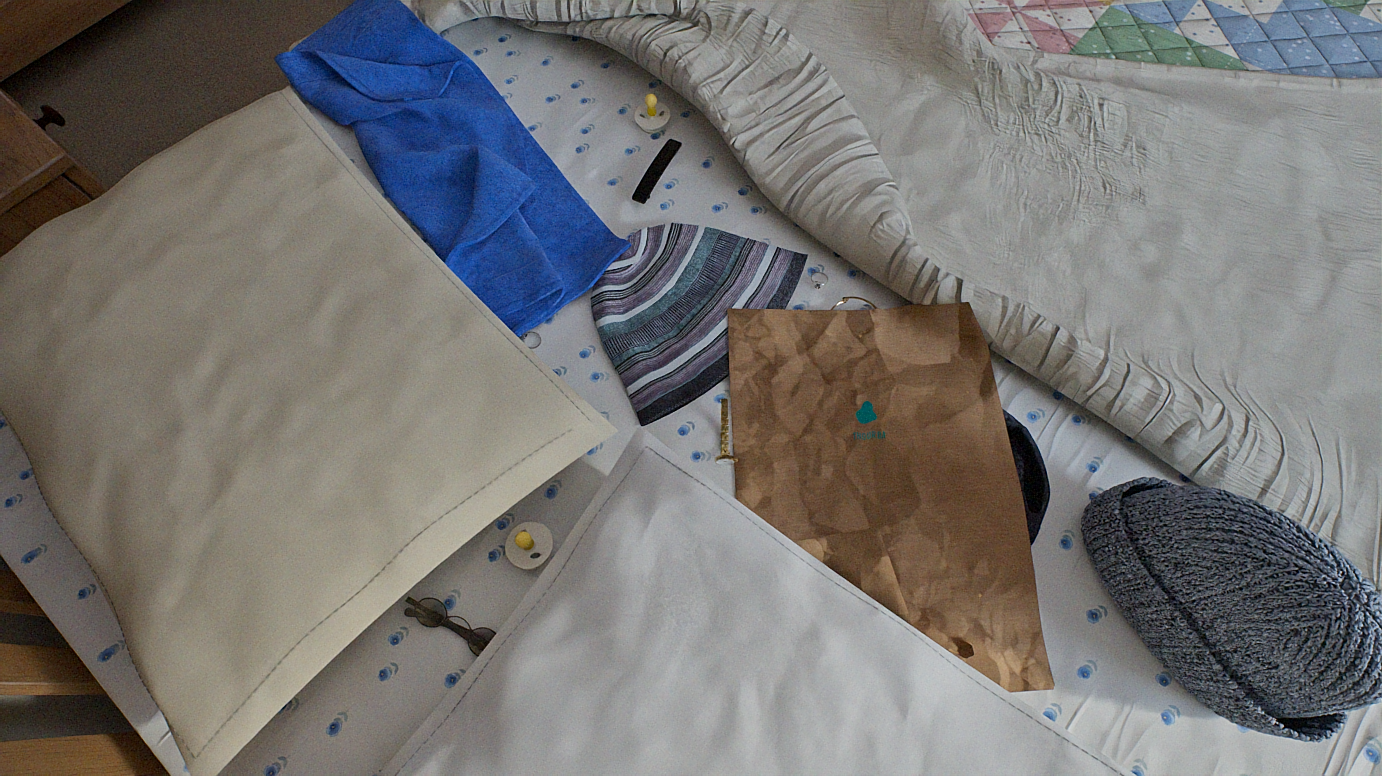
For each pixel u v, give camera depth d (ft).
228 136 2.545
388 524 1.961
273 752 2.044
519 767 1.668
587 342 2.570
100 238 2.330
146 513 1.946
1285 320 2.472
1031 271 2.572
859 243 2.502
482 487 2.039
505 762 1.684
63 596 2.234
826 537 2.042
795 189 2.622
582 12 2.916
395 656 2.147
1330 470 2.208
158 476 1.974
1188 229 2.634
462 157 2.779
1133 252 2.600
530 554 2.216
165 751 2.047
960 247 2.621
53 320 2.198
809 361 2.487
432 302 2.233
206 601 1.874
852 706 1.705
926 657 1.797
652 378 2.450
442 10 2.902
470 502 2.032
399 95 2.995
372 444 2.008
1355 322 2.463
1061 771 1.680
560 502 2.331
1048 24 3.135
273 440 1.992
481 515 2.072
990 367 2.406
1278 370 2.393
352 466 1.984
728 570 1.885
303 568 1.901
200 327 2.149
